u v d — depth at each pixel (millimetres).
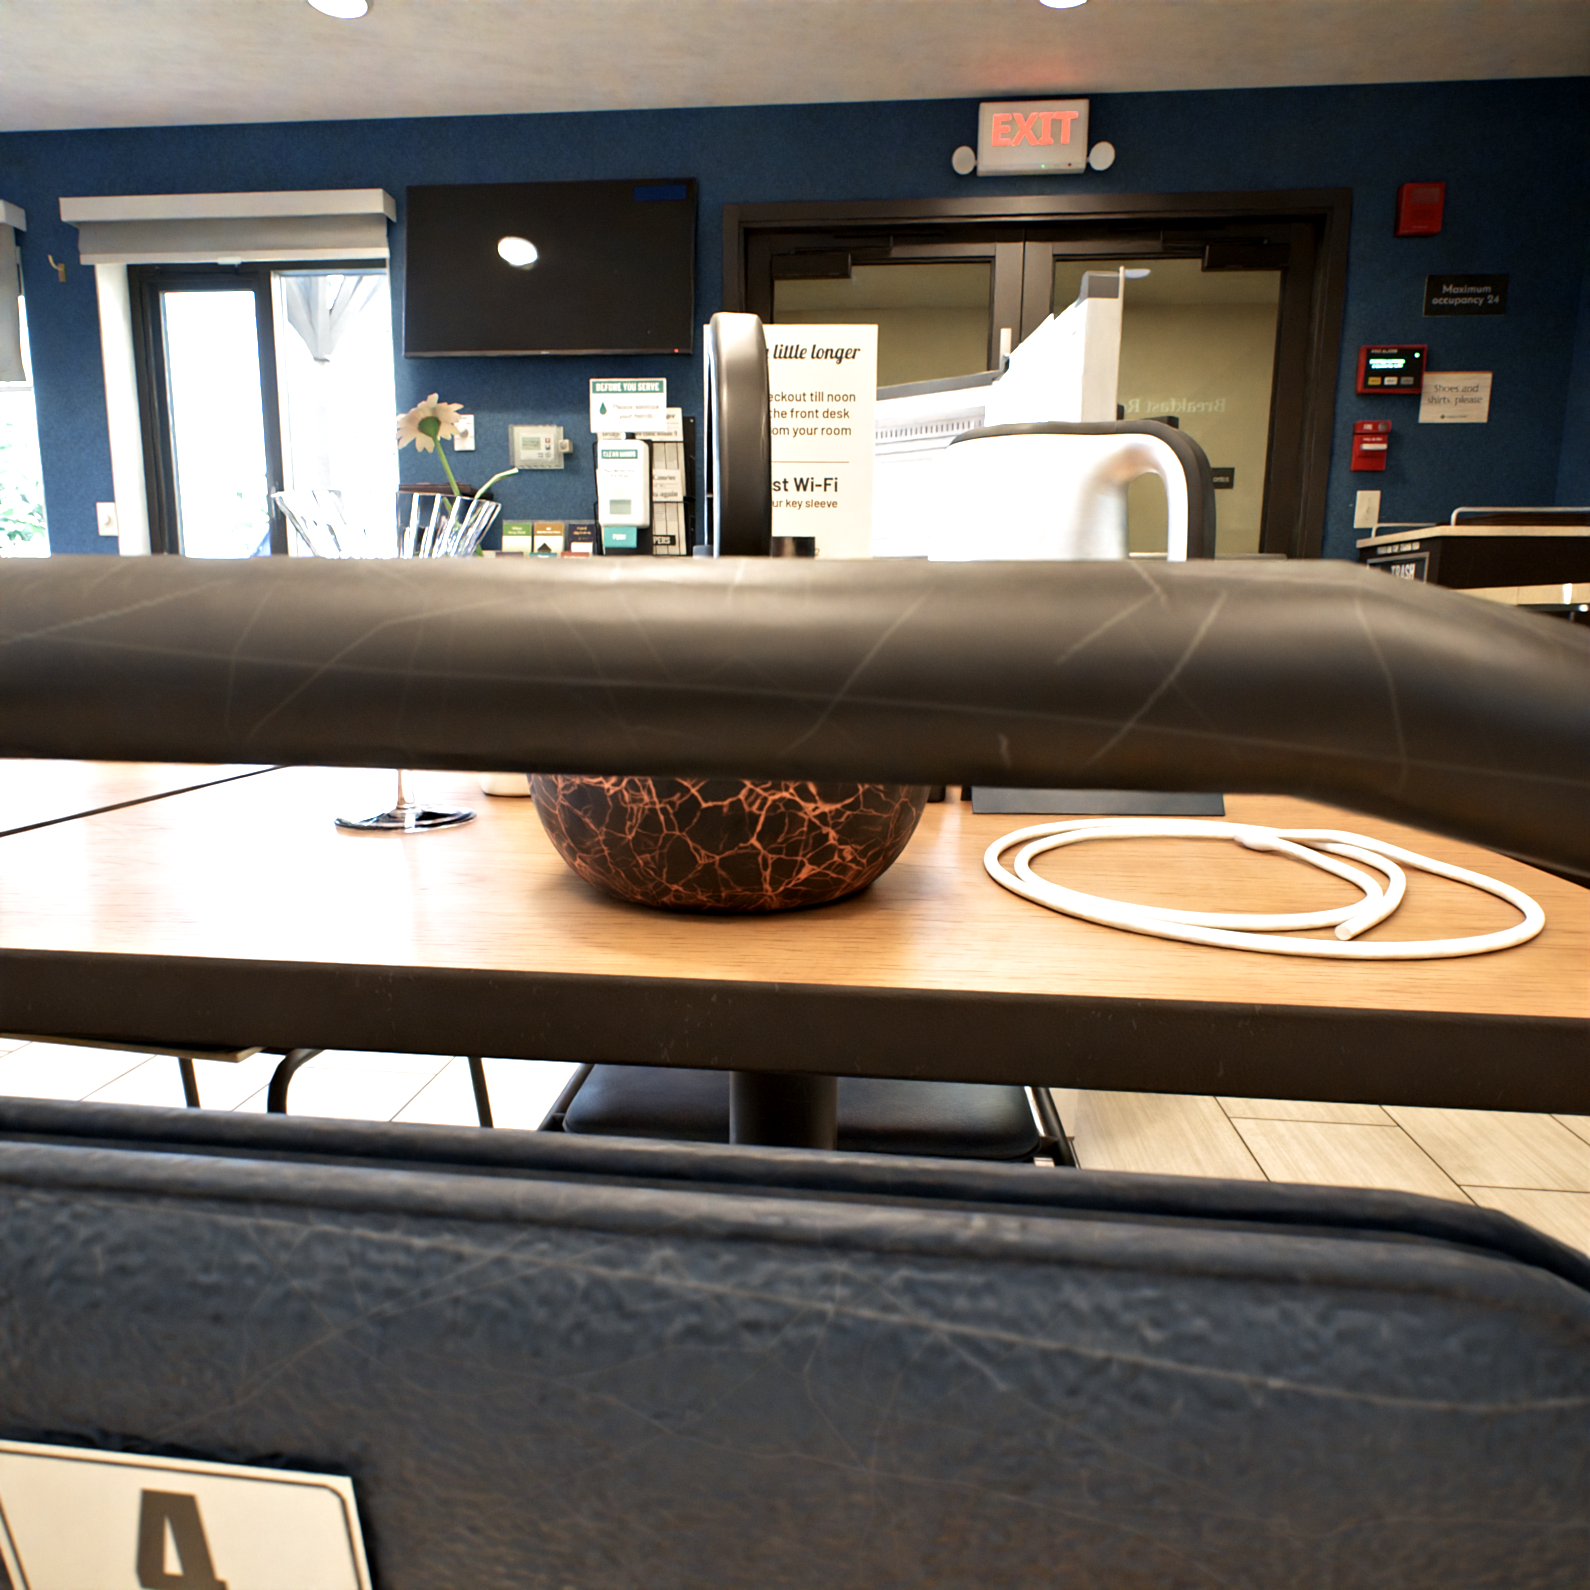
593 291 3472
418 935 387
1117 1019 329
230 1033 360
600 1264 109
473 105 3444
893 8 2869
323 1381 111
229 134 3599
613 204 3459
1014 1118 897
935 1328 104
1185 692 77
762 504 353
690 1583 114
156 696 87
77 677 87
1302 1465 100
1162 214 3356
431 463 3709
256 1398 113
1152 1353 101
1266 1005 327
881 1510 107
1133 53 3084
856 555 644
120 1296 112
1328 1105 1953
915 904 436
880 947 379
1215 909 434
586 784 393
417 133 3538
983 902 441
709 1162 114
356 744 88
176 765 802
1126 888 466
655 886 402
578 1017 347
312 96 3396
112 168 3655
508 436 3668
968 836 573
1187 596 78
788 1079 709
